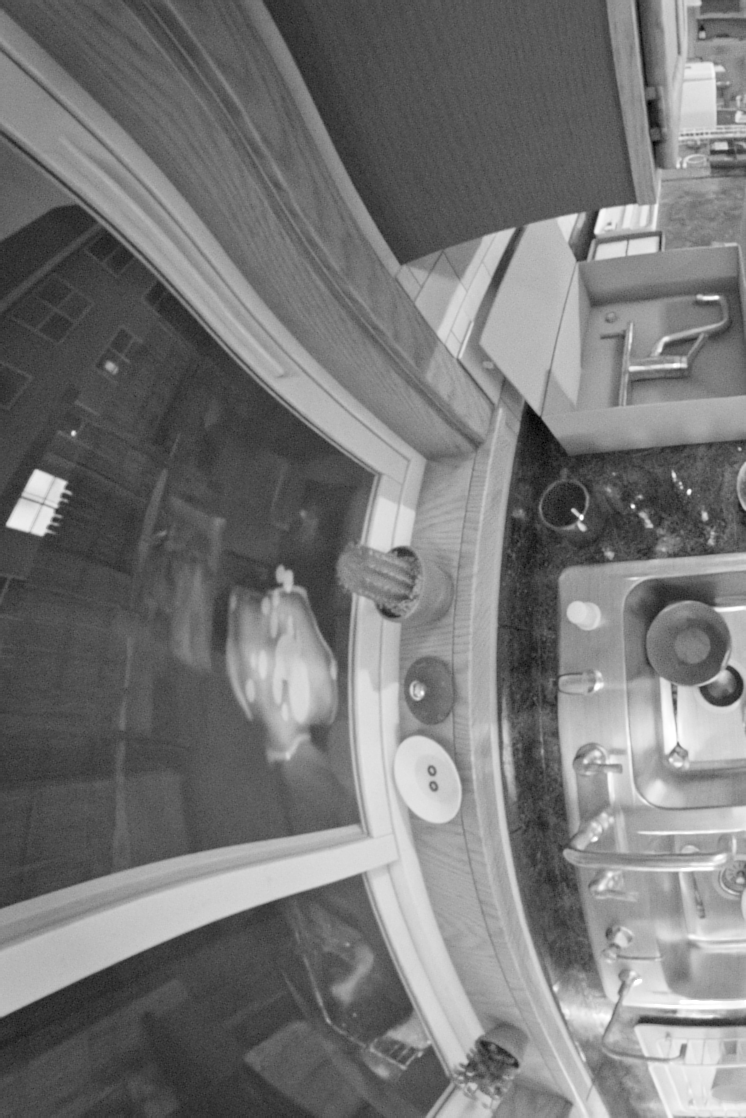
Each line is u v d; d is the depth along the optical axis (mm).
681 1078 251
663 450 750
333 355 290
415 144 207
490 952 256
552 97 217
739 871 640
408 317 338
